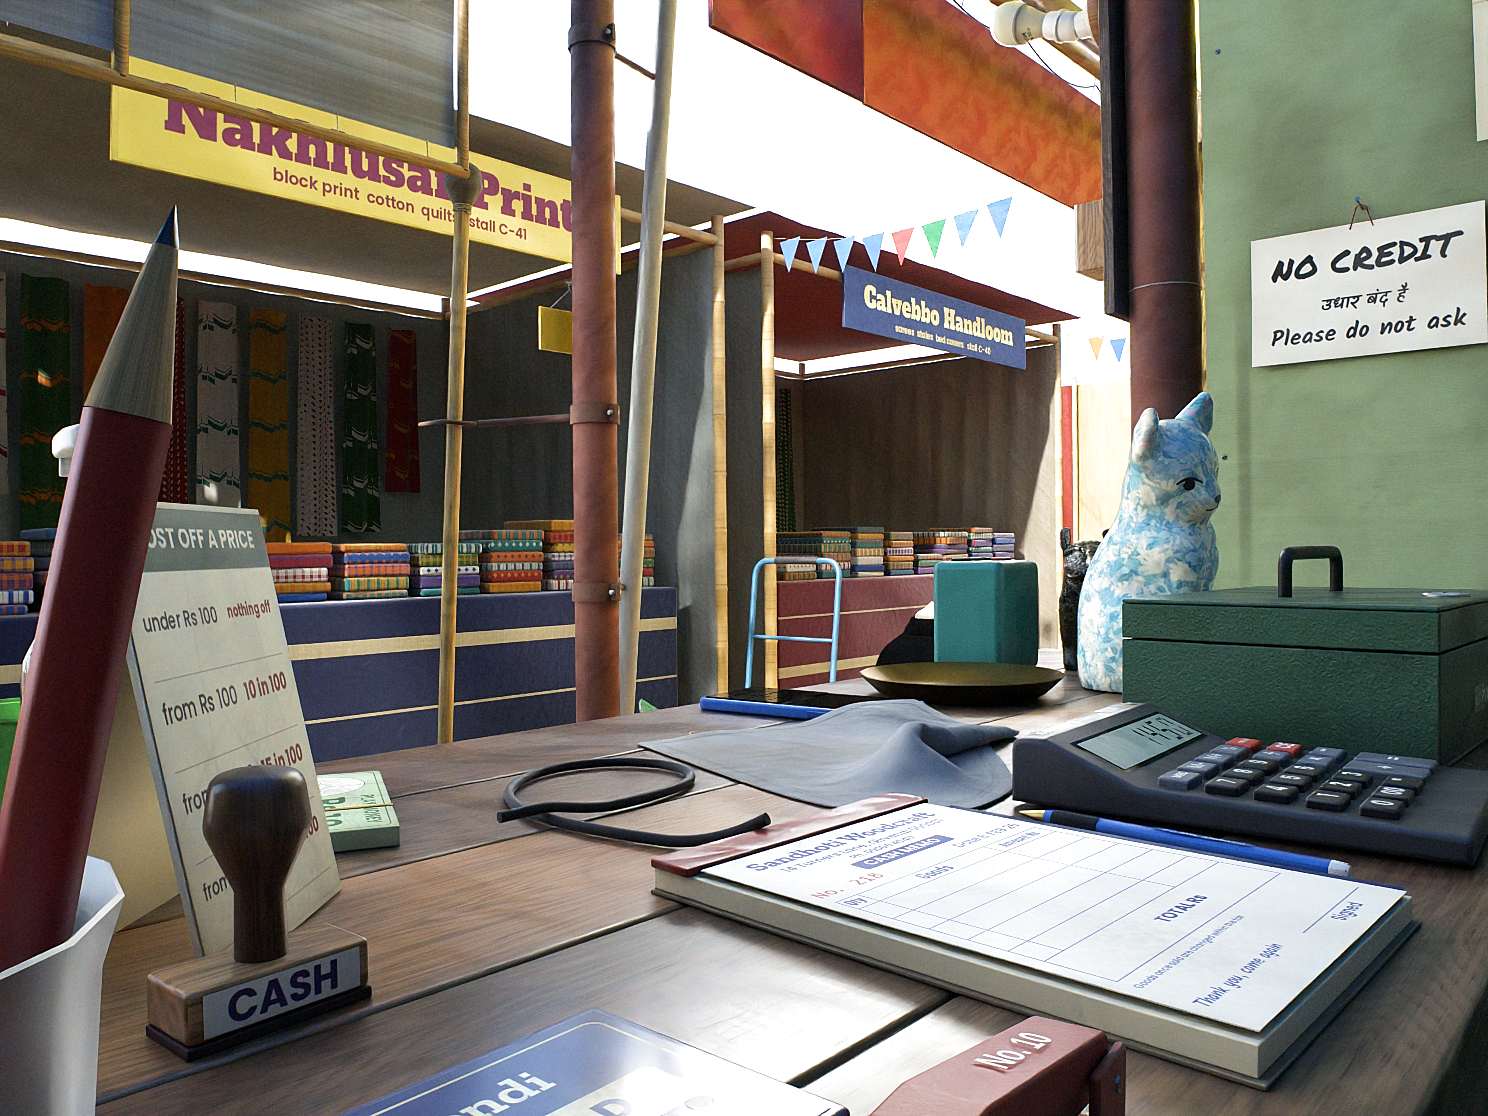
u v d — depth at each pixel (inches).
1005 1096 6.86
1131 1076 9.85
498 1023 11.16
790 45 113.15
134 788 13.51
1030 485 345.30
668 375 234.07
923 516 372.50
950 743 24.31
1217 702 25.51
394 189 169.23
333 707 169.10
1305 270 48.43
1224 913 12.87
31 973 3.05
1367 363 47.03
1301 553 27.41
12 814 3.40
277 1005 10.94
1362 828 16.55
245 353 254.59
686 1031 10.96
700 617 228.77
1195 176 53.02
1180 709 26.14
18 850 3.40
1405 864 16.15
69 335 224.44
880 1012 11.37
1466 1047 10.64
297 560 170.11
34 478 218.80
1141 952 11.69
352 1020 11.34
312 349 263.50
